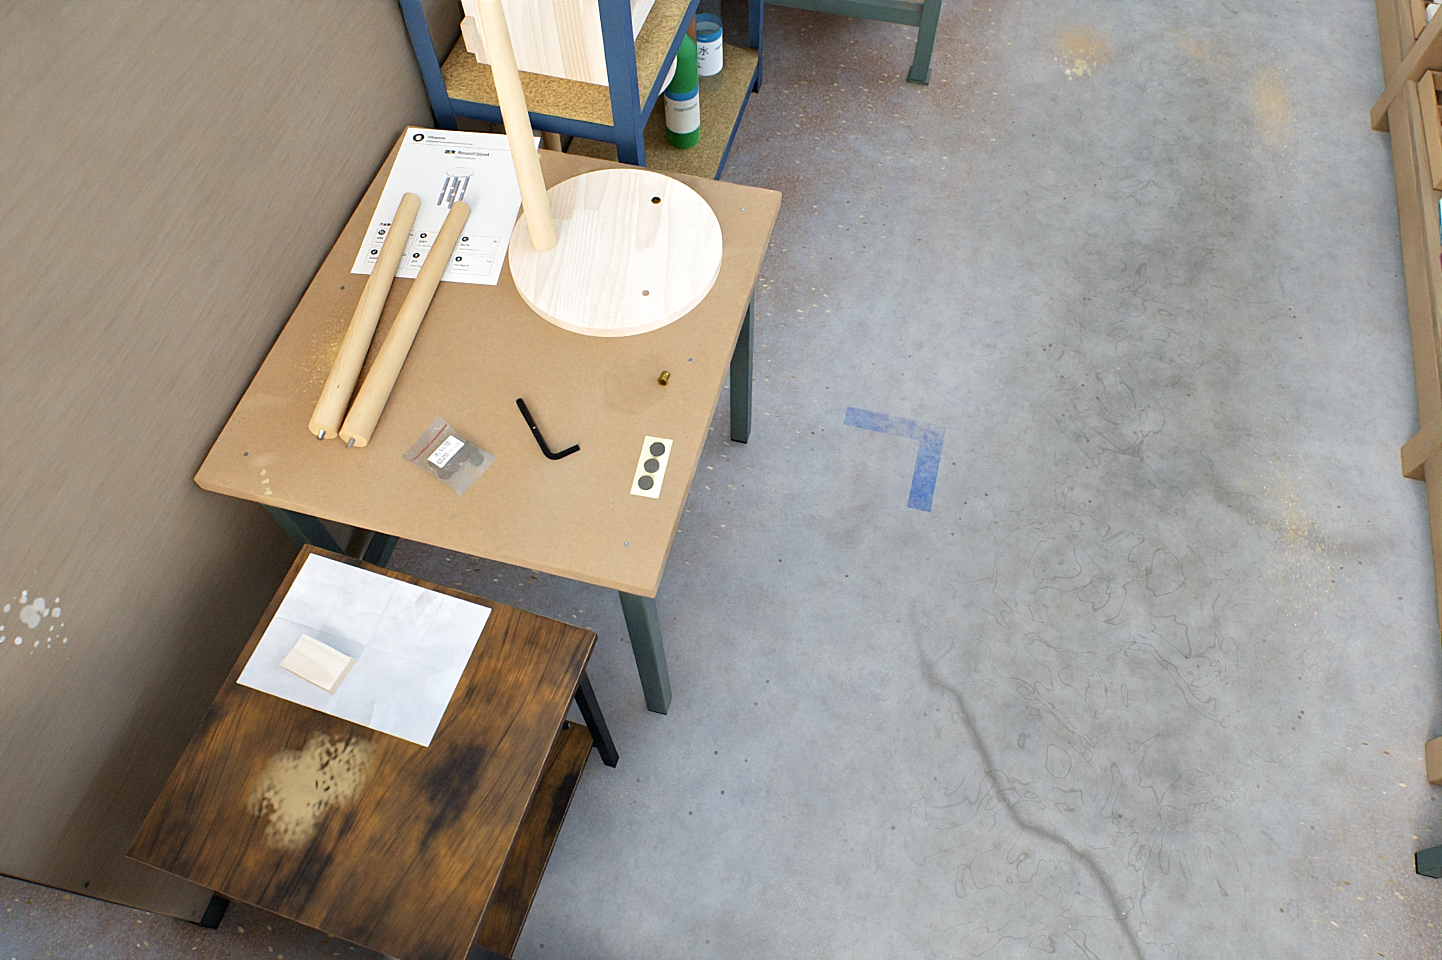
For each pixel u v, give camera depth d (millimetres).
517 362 1331
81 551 1110
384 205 1476
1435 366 1918
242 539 1403
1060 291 2182
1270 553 1865
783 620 1808
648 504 1223
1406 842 1607
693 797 1654
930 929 1551
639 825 1632
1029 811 1638
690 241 1411
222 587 1381
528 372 1323
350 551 1718
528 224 1367
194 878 1080
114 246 1061
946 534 1891
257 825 1107
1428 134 2184
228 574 1388
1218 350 2100
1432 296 1984
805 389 2059
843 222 2288
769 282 2201
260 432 1280
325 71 1353
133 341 1118
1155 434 1997
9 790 1080
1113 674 1752
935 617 1808
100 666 1178
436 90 1603
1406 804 1636
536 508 1222
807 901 1573
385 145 1543
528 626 1222
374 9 1433
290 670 1180
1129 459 1969
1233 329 2127
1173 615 1806
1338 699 1725
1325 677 1745
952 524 1901
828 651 1778
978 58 2569
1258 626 1793
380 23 1456
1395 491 1928
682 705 1731
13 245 940
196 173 1157
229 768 1139
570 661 1199
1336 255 2228
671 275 1381
